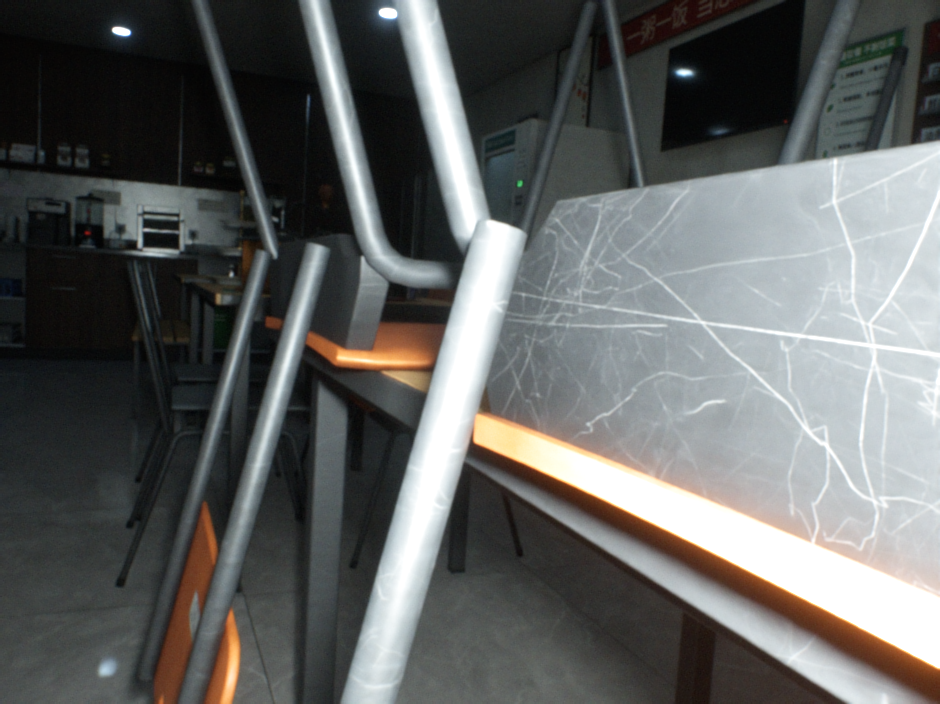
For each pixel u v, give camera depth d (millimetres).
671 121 4258
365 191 459
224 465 3191
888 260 137
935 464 128
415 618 251
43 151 6320
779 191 161
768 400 162
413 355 518
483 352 248
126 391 4850
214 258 6424
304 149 7226
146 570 2049
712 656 1220
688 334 187
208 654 525
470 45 5754
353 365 511
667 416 194
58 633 1675
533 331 262
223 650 523
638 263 207
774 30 3564
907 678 153
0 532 2258
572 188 4595
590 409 227
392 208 7605
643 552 235
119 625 1730
